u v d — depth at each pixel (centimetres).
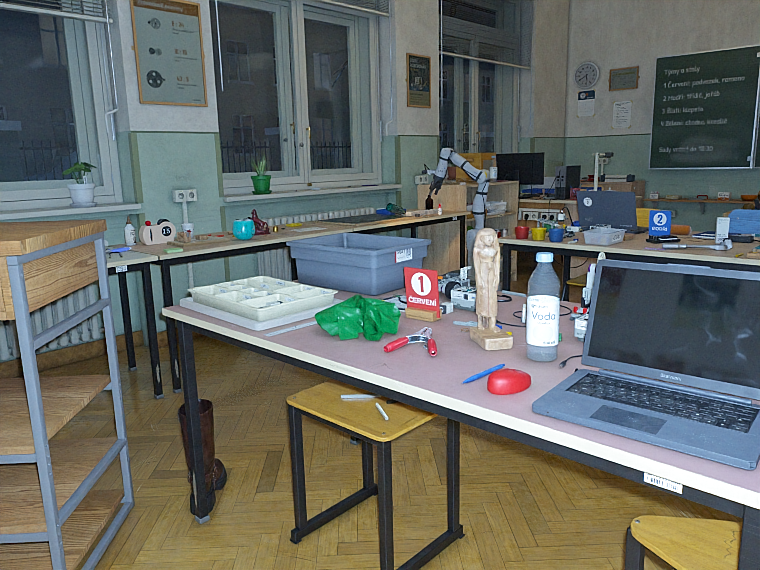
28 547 172.9
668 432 88.7
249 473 223.3
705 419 92.9
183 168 378.8
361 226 385.2
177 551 179.4
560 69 720.3
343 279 195.8
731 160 613.5
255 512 198.3
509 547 177.1
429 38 537.8
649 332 109.2
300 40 457.3
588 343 115.8
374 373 120.5
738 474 79.5
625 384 107.9
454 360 127.0
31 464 182.2
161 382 296.6
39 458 147.2
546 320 122.2
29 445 146.7
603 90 706.7
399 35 508.9
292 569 170.1
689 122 633.2
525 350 132.2
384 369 122.7
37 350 330.0
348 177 512.2
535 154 544.2
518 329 148.3
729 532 108.6
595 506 196.5
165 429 262.3
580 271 522.2
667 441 86.4
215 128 392.0
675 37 645.2
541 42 680.7
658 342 108.0
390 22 499.8
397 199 533.6
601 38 698.7
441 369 121.8
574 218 518.2
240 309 162.4
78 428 265.7
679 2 637.2
